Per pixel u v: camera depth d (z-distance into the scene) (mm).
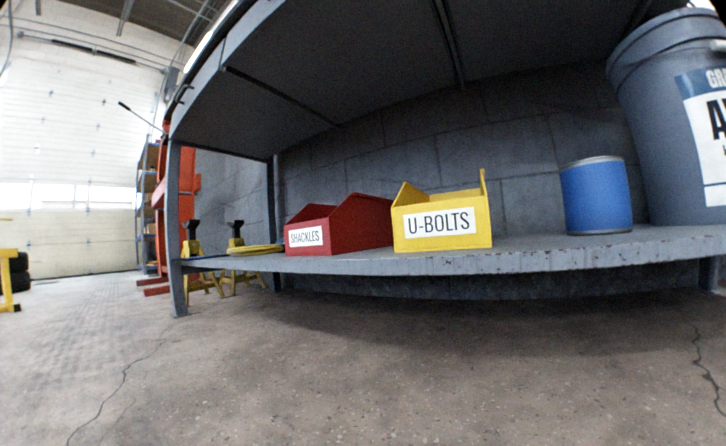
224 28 391
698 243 75
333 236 397
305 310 775
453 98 691
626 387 151
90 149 2170
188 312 725
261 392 307
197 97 492
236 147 882
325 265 312
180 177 1237
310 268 328
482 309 597
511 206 620
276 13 300
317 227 406
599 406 151
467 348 399
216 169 1683
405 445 195
